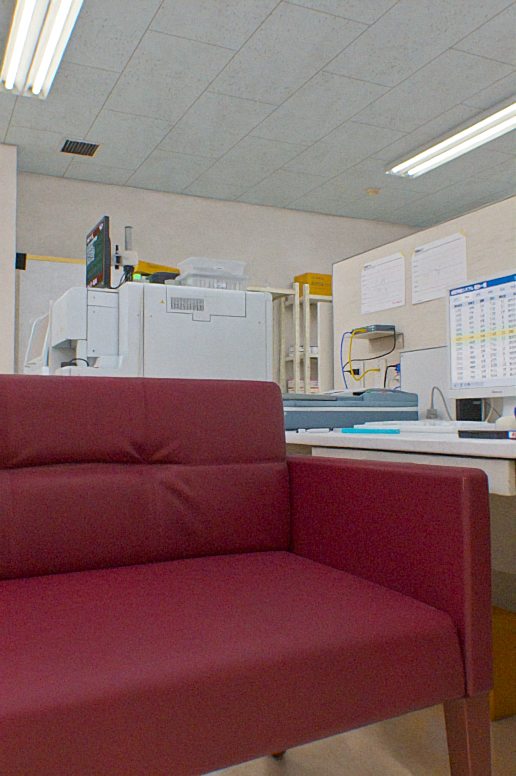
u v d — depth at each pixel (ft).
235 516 4.591
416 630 3.403
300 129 14.249
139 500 4.247
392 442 4.575
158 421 4.390
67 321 9.744
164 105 13.131
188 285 10.678
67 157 15.729
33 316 15.849
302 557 4.635
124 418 4.275
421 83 12.304
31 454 3.974
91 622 3.172
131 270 10.554
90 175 16.901
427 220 20.880
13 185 14.970
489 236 7.558
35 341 13.031
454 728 3.607
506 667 5.870
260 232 19.268
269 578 3.990
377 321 9.402
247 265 19.050
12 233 14.912
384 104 13.125
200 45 11.021
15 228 14.946
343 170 16.625
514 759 5.138
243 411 4.733
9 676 2.589
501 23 10.437
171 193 18.201
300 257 19.766
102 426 4.194
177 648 2.906
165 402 4.438
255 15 10.205
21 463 3.971
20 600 3.472
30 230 16.666
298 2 9.889
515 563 6.731
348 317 10.049
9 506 3.878
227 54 11.297
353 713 3.149
